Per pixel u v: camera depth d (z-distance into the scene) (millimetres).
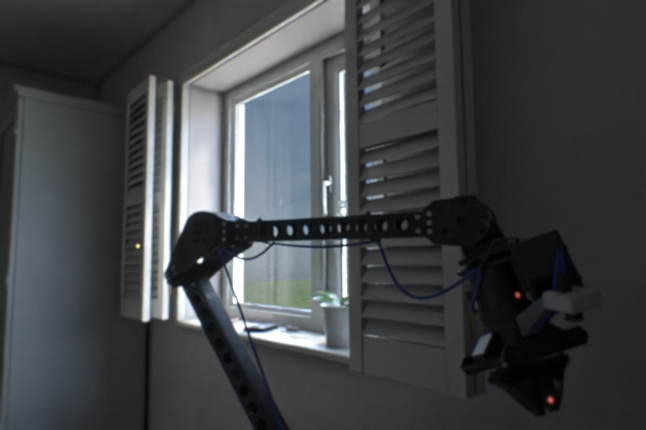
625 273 827
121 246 2259
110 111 2275
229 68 1986
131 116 2249
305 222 654
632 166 829
